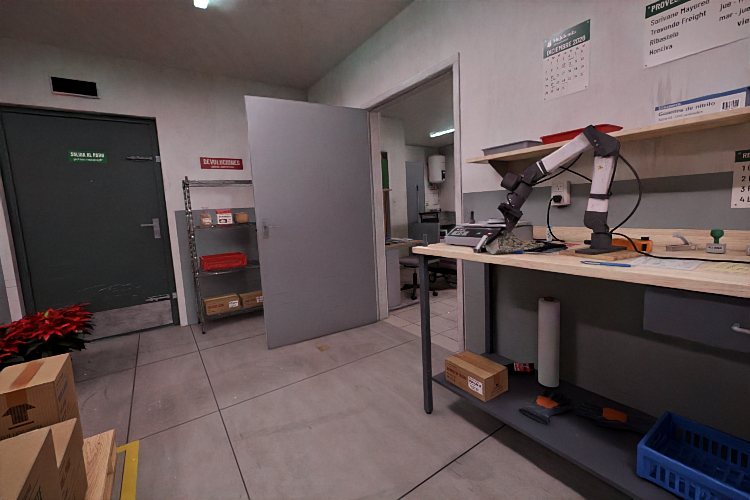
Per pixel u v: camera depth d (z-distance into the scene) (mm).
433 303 3688
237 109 3521
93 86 2831
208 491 1344
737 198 1150
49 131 2798
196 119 3311
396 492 1292
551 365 1609
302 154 2682
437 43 2195
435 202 8605
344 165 2872
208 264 3401
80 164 2920
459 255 1424
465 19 1994
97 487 1222
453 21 2069
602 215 1152
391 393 1968
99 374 2411
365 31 2703
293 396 1990
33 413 1148
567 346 1687
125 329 3178
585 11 1471
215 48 2861
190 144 3295
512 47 1767
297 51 2984
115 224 3084
